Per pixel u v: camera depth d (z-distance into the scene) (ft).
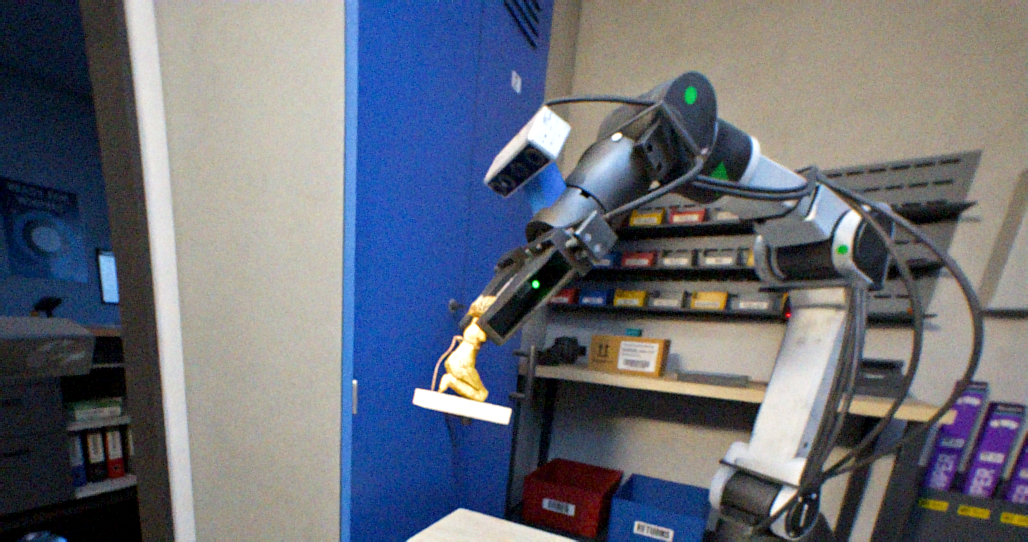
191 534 3.396
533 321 8.081
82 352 0.953
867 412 4.941
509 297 1.106
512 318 1.184
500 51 2.899
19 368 0.864
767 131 6.461
